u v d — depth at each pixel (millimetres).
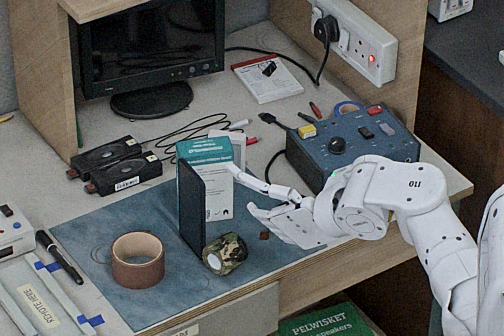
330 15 2605
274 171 2542
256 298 2357
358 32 2551
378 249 2499
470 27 2657
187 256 2380
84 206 2471
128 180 2494
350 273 2494
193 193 2304
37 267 2337
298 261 2376
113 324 2269
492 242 1613
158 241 2336
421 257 2015
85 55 2538
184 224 2383
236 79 2738
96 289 2325
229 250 2321
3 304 2286
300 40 2807
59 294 2294
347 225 2112
